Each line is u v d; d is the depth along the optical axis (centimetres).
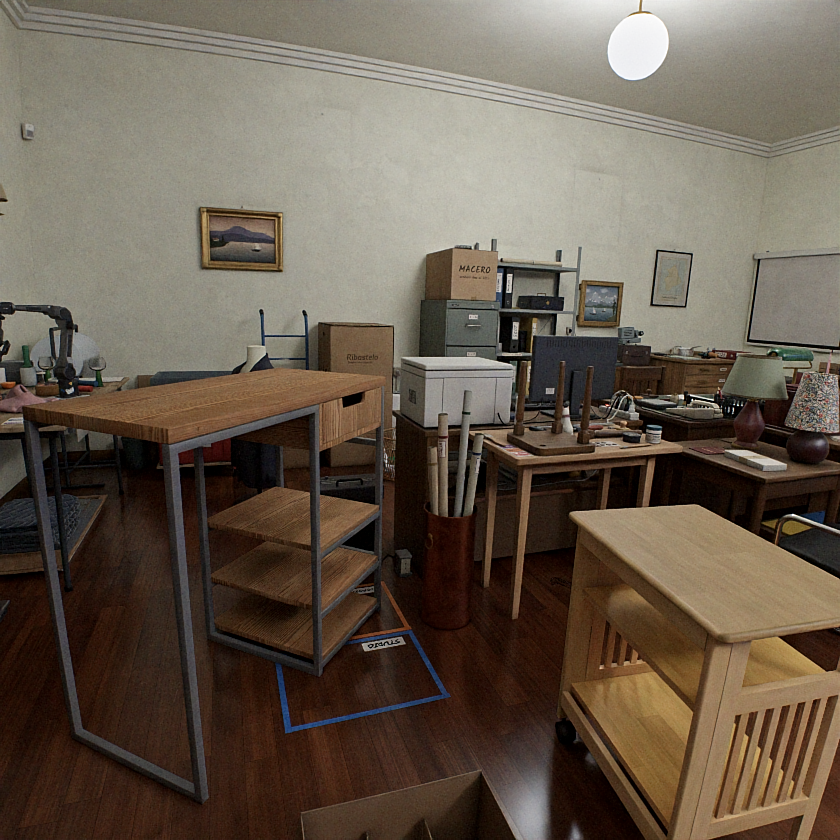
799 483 204.4
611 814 131.4
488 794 111.9
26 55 344.4
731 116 494.8
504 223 488.7
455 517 200.0
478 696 173.7
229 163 402.5
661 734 134.2
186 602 119.1
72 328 254.1
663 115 504.4
